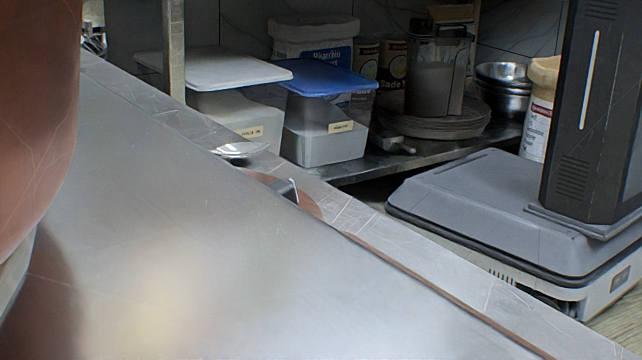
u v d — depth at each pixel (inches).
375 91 115.41
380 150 95.02
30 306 5.45
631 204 68.60
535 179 78.06
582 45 62.90
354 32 104.95
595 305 68.46
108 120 9.50
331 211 16.85
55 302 5.52
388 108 107.41
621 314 73.91
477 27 124.99
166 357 4.97
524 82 116.16
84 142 8.71
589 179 65.29
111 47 97.72
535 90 93.20
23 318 5.30
